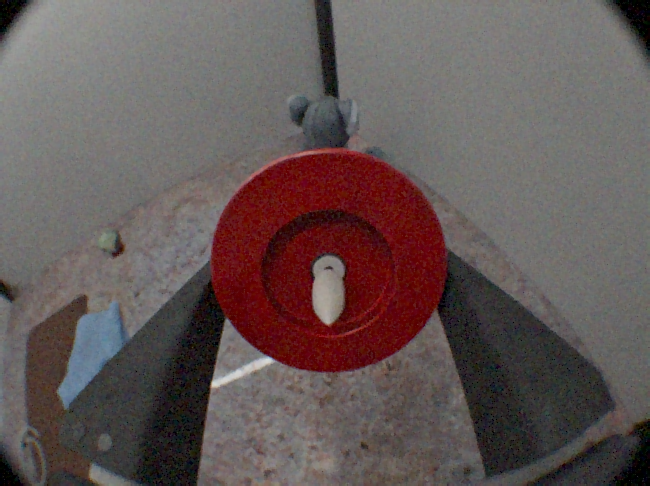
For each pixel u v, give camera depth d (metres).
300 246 0.084
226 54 0.464
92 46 0.285
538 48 0.183
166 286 0.431
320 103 0.408
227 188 0.582
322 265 0.085
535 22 0.162
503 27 0.205
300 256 0.084
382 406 0.289
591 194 0.211
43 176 0.377
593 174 0.199
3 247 0.368
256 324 0.084
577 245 0.257
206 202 0.561
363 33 0.435
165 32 0.359
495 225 0.401
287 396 0.308
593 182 0.203
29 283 0.474
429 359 0.318
